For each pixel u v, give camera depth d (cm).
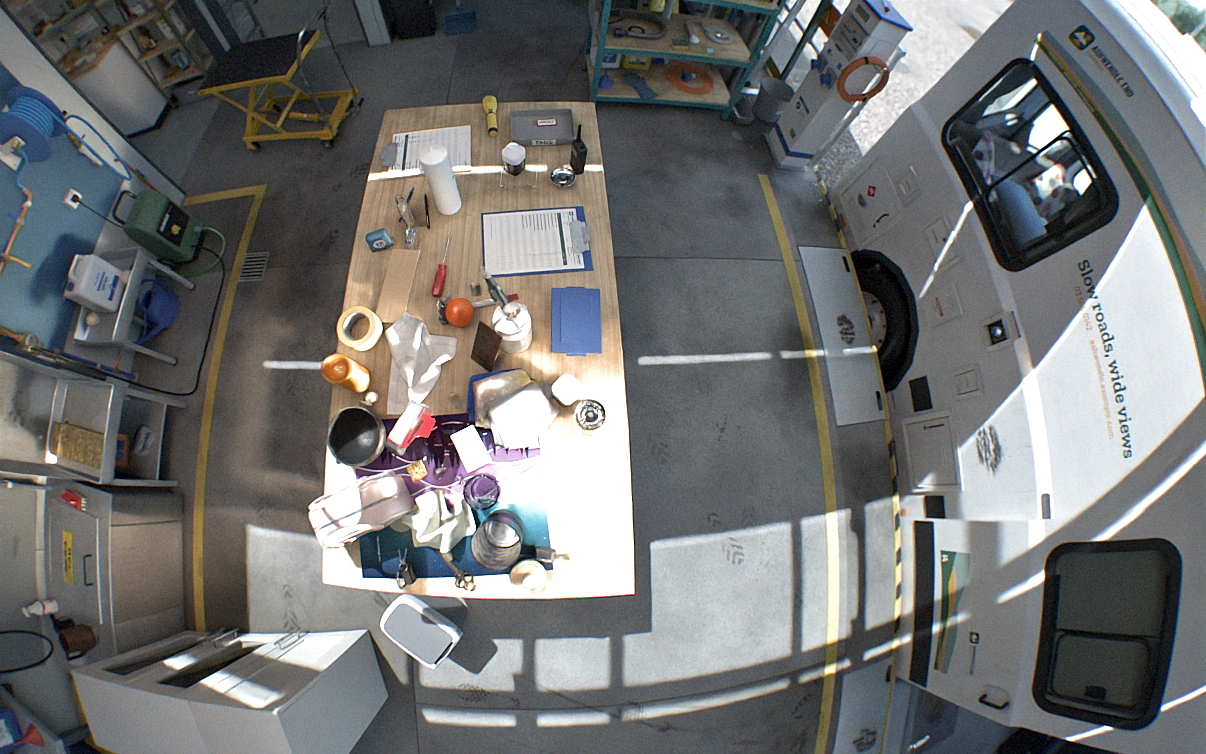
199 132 249.3
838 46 152.8
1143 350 49.2
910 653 123.6
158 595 127.7
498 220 120.5
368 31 260.2
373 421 98.0
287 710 78.4
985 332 122.7
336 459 88.7
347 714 103.0
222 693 80.3
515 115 134.3
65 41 173.6
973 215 126.6
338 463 88.6
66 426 120.7
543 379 104.8
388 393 103.2
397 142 132.1
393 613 122.2
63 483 114.6
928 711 112.8
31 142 91.1
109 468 121.2
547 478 96.4
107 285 145.3
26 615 73.3
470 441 97.5
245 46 188.6
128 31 190.2
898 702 119.7
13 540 84.9
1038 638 61.3
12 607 71.0
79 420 129.2
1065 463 77.7
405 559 86.8
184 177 233.4
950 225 140.2
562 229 119.3
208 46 229.3
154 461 153.7
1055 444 83.9
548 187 125.1
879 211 189.1
